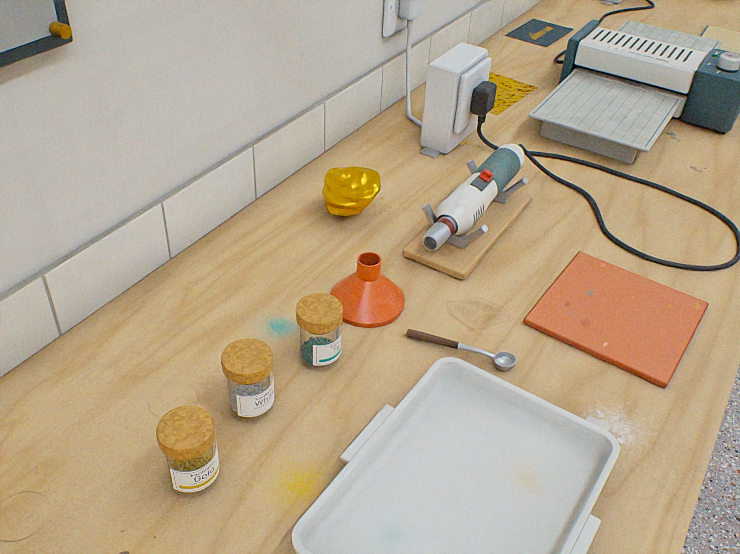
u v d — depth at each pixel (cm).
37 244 65.1
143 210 74.7
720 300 80.0
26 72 57.8
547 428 64.0
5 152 58.8
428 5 113.4
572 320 75.0
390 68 108.6
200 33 72.9
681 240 88.7
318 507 54.7
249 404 61.9
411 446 62.0
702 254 86.6
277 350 70.7
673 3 159.9
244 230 85.9
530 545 55.3
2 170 59.2
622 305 77.3
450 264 80.7
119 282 75.0
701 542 157.6
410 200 92.7
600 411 66.6
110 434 61.9
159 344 70.6
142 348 70.0
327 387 67.3
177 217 79.1
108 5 62.1
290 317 74.5
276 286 78.2
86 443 61.1
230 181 84.9
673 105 109.7
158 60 69.4
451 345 71.1
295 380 67.8
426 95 98.6
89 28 61.4
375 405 65.9
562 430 63.5
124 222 72.9
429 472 60.0
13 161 59.8
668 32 134.4
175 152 76.2
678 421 66.1
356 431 63.4
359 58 101.3
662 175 100.8
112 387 66.0
